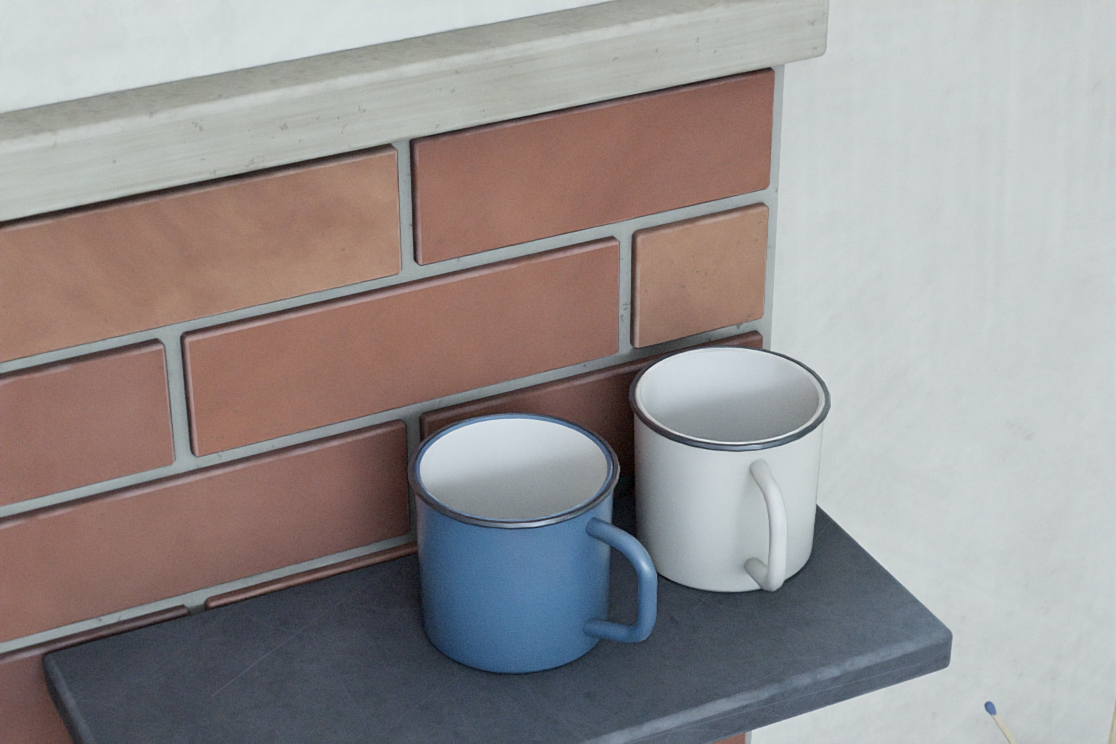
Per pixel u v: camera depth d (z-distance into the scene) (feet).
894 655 3.522
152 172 3.205
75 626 3.558
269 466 3.558
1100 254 4.222
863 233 3.956
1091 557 4.580
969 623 4.511
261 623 3.577
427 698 3.421
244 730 3.359
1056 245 4.165
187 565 3.573
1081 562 4.574
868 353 4.083
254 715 3.388
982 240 4.082
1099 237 4.202
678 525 3.600
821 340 4.022
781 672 3.472
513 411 3.714
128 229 3.269
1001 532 4.436
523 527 3.320
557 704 3.408
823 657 3.502
